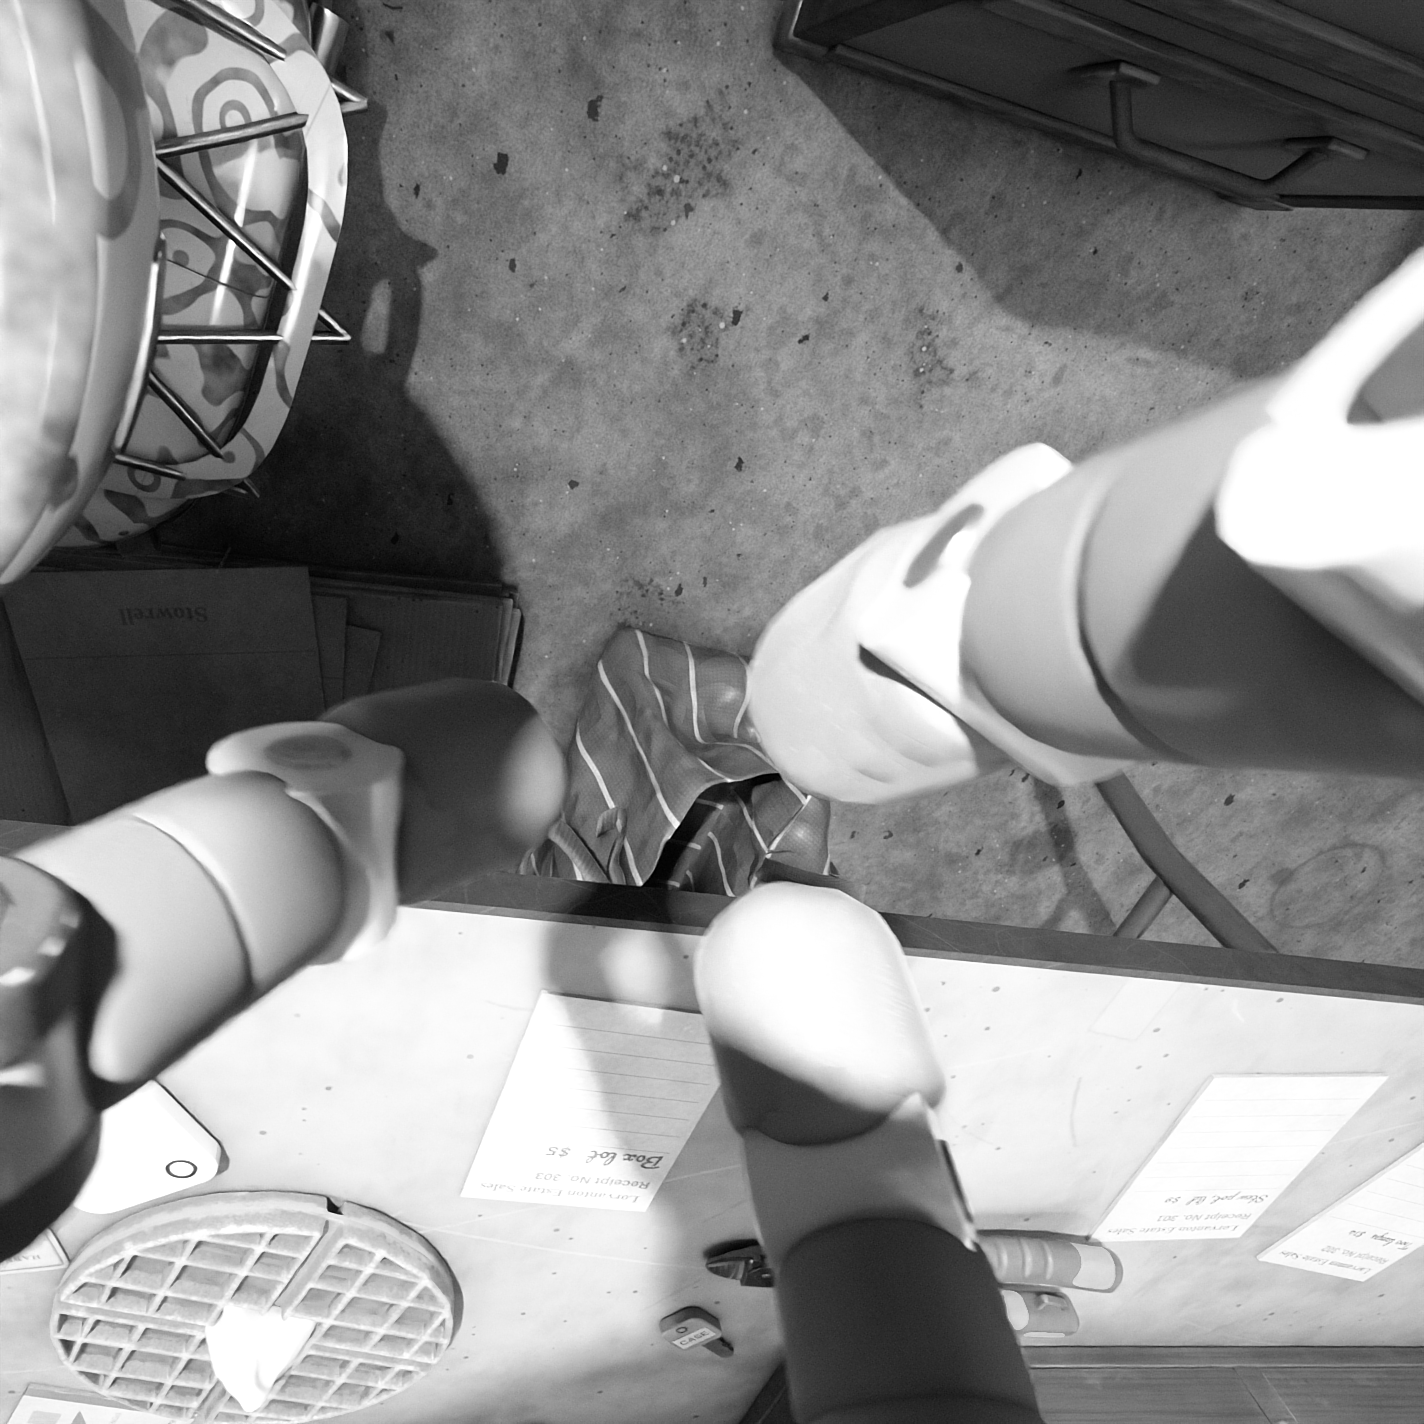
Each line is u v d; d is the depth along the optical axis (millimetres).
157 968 55
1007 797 1249
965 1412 62
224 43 544
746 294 879
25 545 243
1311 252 901
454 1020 330
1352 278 917
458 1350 463
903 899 1338
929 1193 72
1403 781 1294
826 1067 79
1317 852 1357
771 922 86
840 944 84
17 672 949
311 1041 330
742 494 986
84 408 226
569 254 848
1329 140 613
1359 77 483
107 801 1030
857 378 930
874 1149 76
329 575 959
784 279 874
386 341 875
